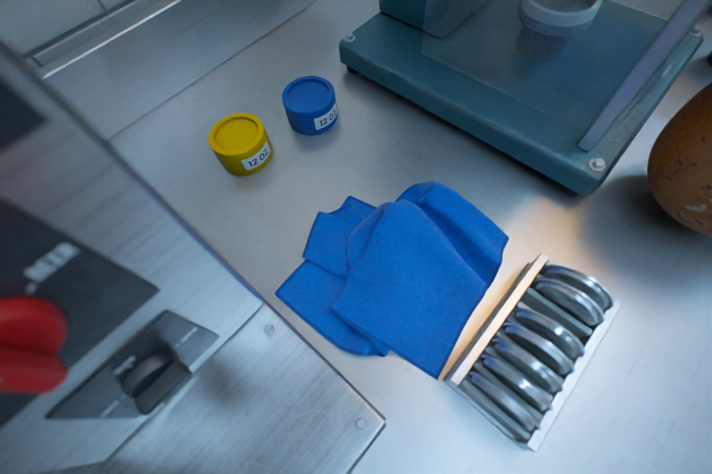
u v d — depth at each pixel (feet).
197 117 1.561
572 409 0.950
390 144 1.423
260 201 1.329
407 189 1.306
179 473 0.822
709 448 0.892
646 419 0.929
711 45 1.584
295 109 1.368
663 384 0.965
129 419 0.807
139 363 0.700
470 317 1.081
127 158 1.471
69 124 0.373
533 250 1.172
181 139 1.504
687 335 1.020
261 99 1.591
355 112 1.518
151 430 0.868
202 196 1.356
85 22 1.363
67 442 0.683
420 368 1.015
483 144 1.395
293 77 1.649
